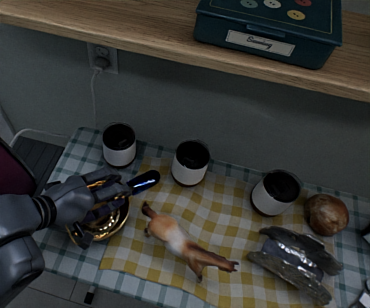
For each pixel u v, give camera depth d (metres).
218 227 0.776
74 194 0.591
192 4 0.566
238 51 0.496
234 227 0.778
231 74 0.779
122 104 1.003
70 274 0.702
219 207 0.805
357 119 0.786
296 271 0.631
